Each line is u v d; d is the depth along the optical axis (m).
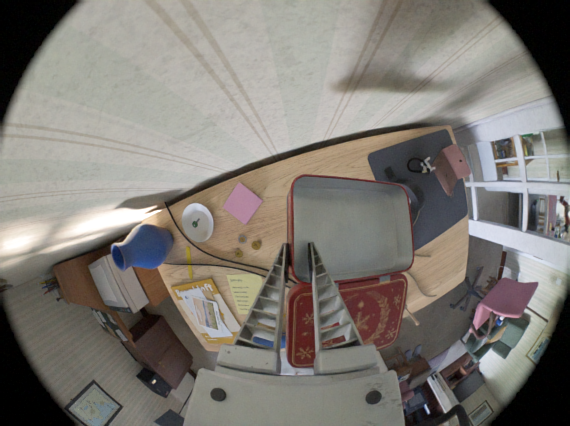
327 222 0.157
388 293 0.131
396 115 0.269
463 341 1.049
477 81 0.078
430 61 0.082
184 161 0.231
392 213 0.166
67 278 0.358
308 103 0.181
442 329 1.149
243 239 0.416
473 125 0.332
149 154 0.157
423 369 0.944
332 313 0.078
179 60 0.062
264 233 0.411
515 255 0.636
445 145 0.322
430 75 0.109
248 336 0.078
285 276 0.114
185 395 1.119
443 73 0.096
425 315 1.149
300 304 0.123
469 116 0.261
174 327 1.472
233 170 0.407
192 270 0.450
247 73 0.102
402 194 0.151
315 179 0.145
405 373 0.874
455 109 0.219
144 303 0.625
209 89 0.105
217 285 0.446
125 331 0.643
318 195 0.161
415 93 0.166
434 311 1.133
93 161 0.094
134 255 0.291
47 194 0.057
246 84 0.116
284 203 0.396
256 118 0.187
